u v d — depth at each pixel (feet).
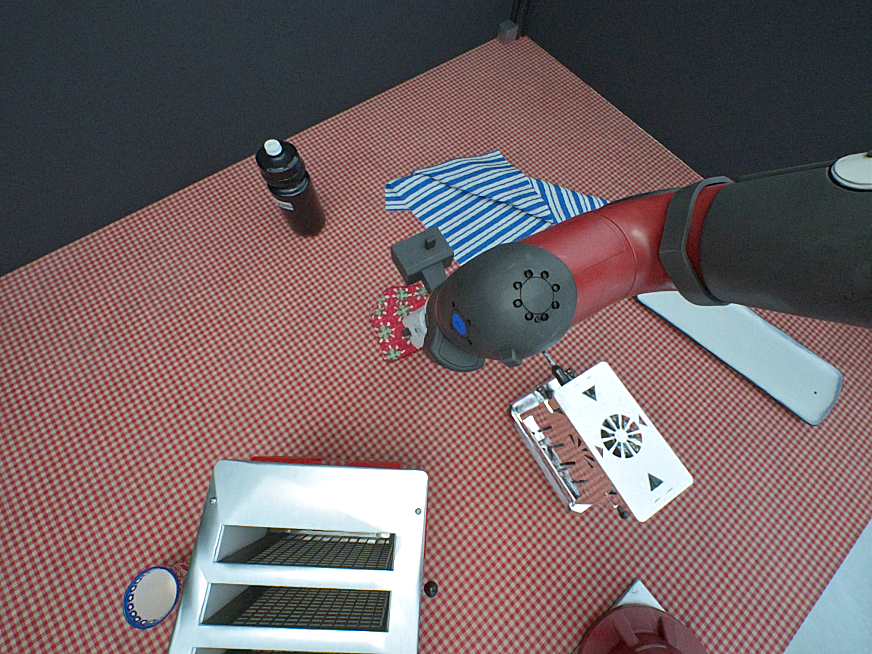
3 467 1.783
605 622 1.646
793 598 1.776
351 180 2.534
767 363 2.183
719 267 0.734
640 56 2.588
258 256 2.280
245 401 1.961
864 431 2.099
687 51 2.355
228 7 1.847
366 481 1.184
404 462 1.897
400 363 2.086
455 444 1.944
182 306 2.133
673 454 1.390
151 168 2.202
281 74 2.264
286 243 2.325
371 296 2.226
